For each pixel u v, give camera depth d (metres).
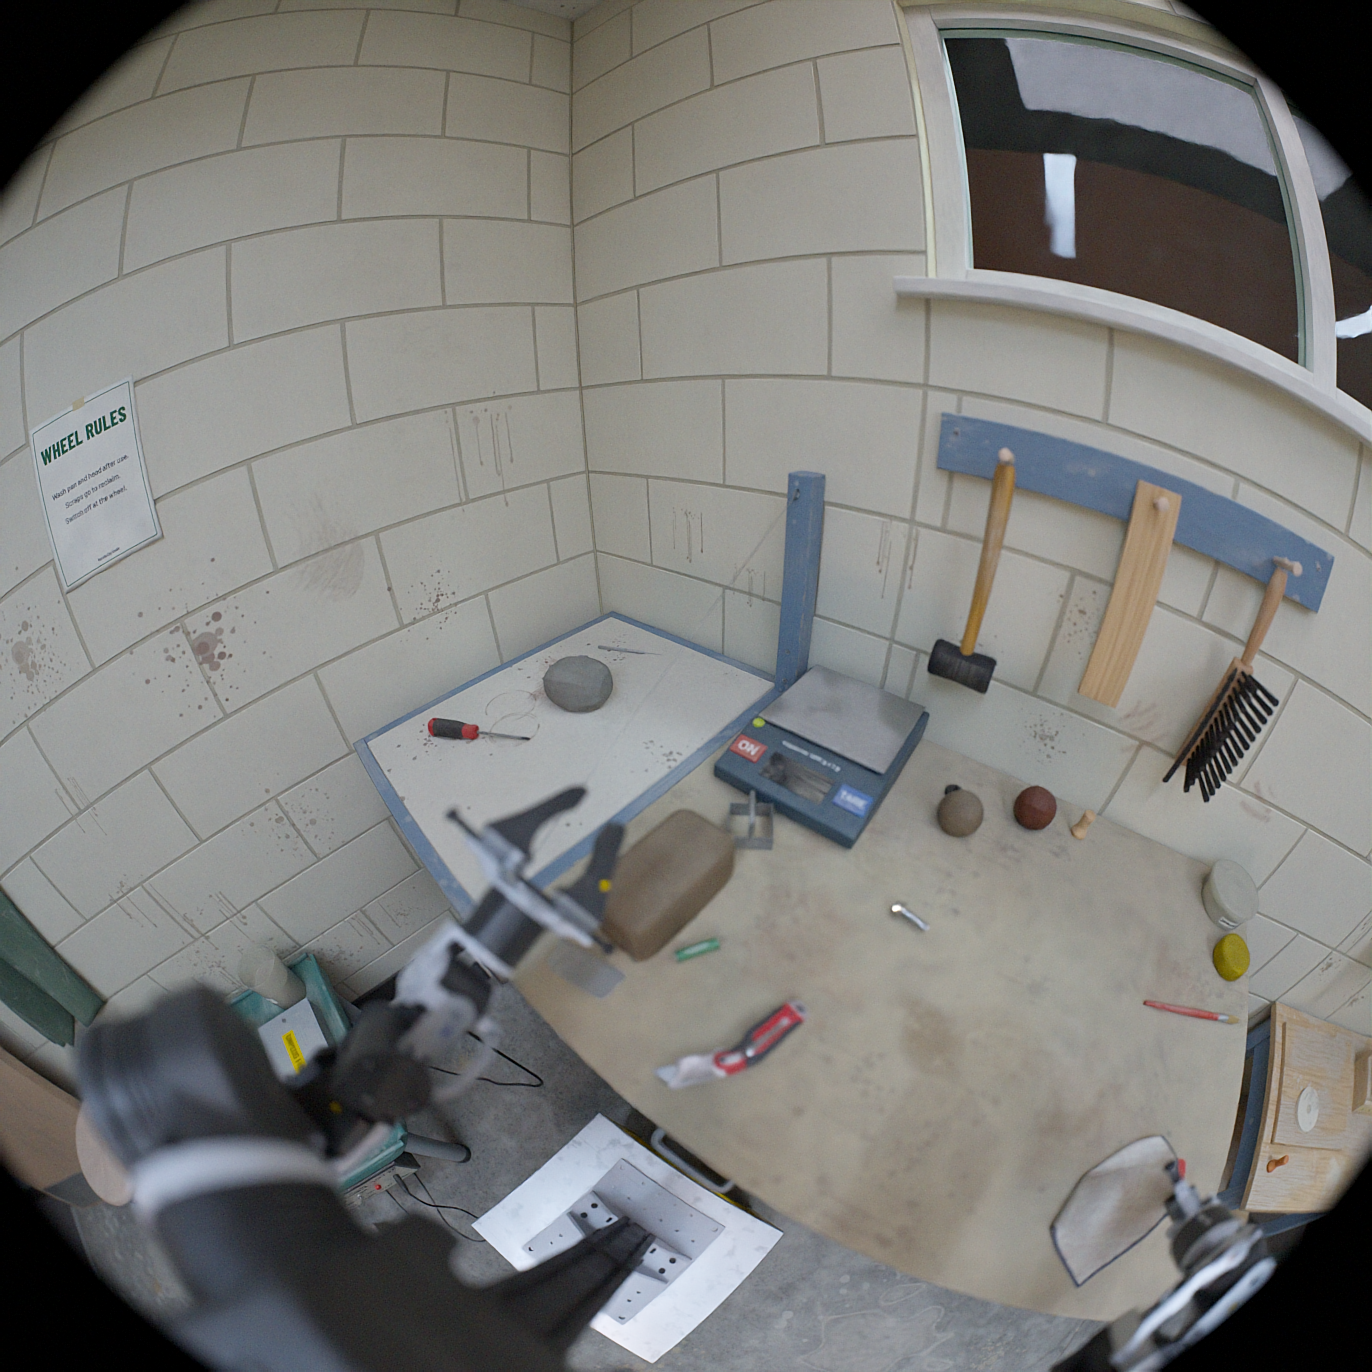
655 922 0.444
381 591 0.794
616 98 0.484
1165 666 0.437
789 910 0.521
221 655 0.575
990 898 0.495
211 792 0.600
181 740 0.537
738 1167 0.279
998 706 0.654
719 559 0.919
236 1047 0.099
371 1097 0.199
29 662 0.251
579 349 0.898
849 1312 0.349
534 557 1.042
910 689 0.759
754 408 0.718
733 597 0.939
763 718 0.721
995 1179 0.214
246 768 0.656
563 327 0.849
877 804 0.602
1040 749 0.624
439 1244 0.087
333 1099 0.191
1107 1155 0.181
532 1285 0.122
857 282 0.503
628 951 0.460
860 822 0.576
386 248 0.509
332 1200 0.071
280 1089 0.117
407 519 0.786
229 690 0.601
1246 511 0.273
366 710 0.842
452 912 1.185
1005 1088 0.294
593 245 0.731
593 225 0.703
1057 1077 0.283
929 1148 0.264
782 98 0.363
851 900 0.525
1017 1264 0.122
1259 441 0.229
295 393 0.527
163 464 0.392
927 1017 0.384
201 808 0.585
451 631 0.945
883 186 0.391
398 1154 0.484
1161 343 0.277
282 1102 0.107
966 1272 0.136
